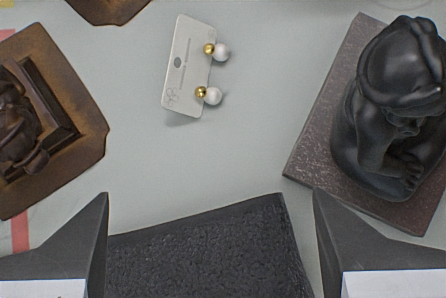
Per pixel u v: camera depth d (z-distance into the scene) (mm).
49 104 453
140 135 466
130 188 464
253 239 438
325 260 266
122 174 464
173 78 448
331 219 267
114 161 465
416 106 321
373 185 421
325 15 473
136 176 464
